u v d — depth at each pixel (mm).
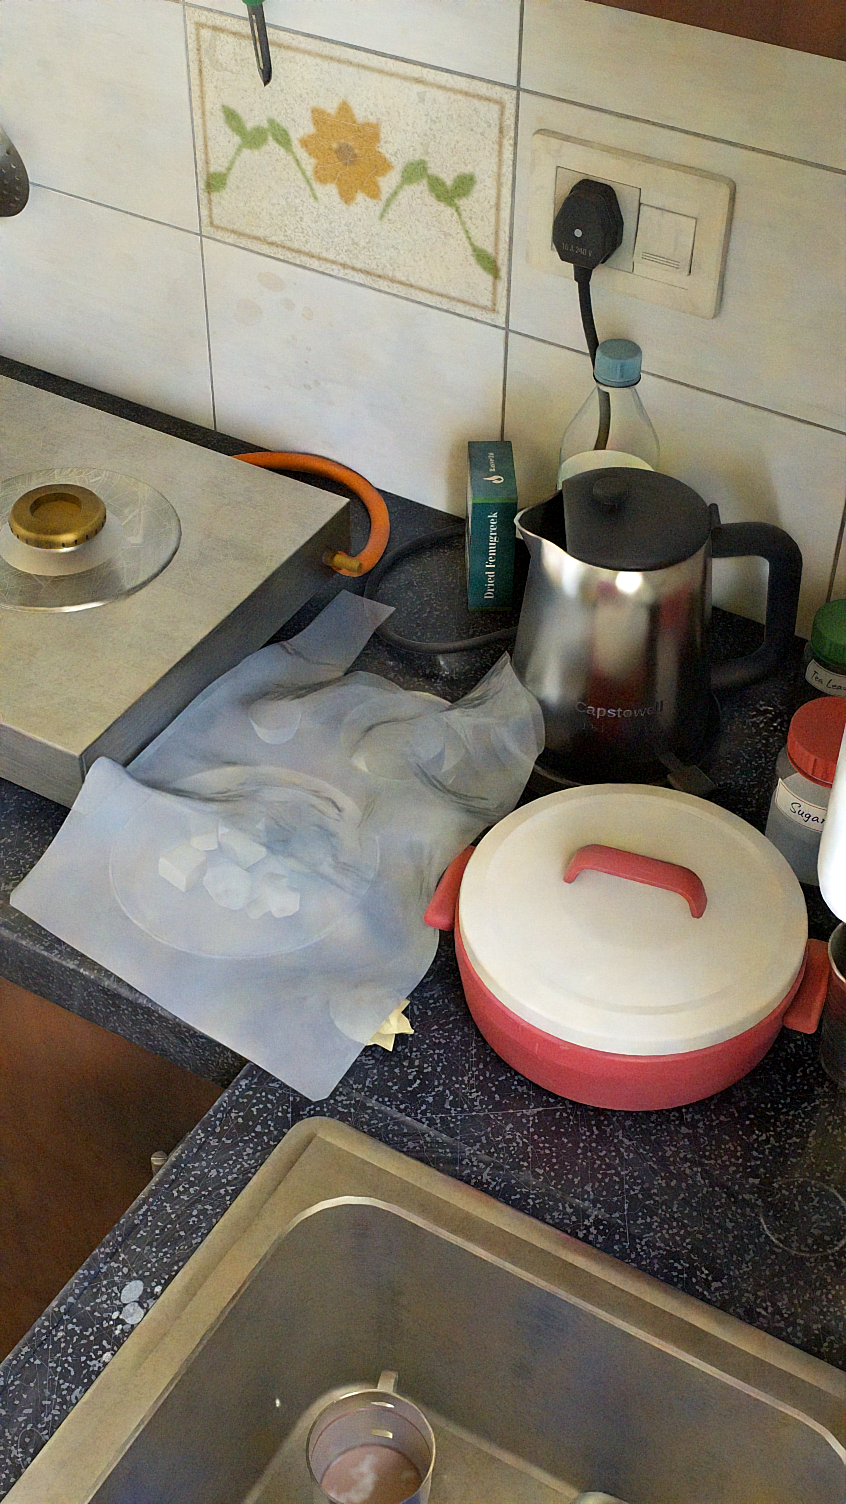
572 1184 1180
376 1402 1223
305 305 1632
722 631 1577
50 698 1381
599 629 1332
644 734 1386
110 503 1557
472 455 1556
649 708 1373
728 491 1520
